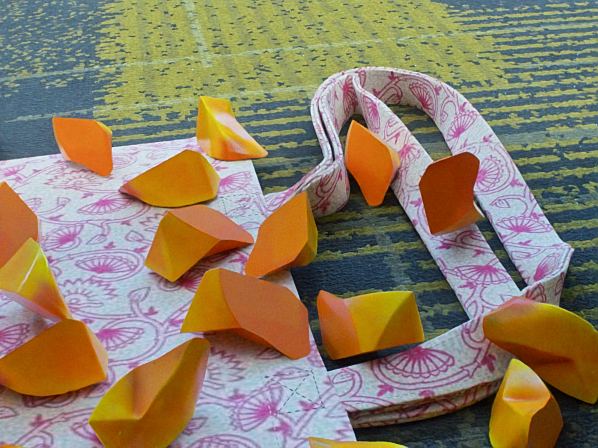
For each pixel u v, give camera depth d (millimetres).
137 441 352
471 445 372
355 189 554
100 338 421
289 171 576
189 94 685
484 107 646
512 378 375
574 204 530
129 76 720
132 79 715
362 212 531
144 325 429
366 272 480
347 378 394
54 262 476
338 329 415
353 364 418
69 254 482
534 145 595
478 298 449
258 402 381
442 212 476
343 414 372
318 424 367
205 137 575
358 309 404
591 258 482
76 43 791
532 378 369
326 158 527
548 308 391
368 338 395
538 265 463
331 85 618
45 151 614
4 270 436
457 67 710
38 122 655
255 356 406
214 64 733
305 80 698
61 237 497
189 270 466
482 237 489
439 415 388
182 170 515
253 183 537
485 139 565
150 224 505
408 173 542
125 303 444
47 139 630
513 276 471
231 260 471
